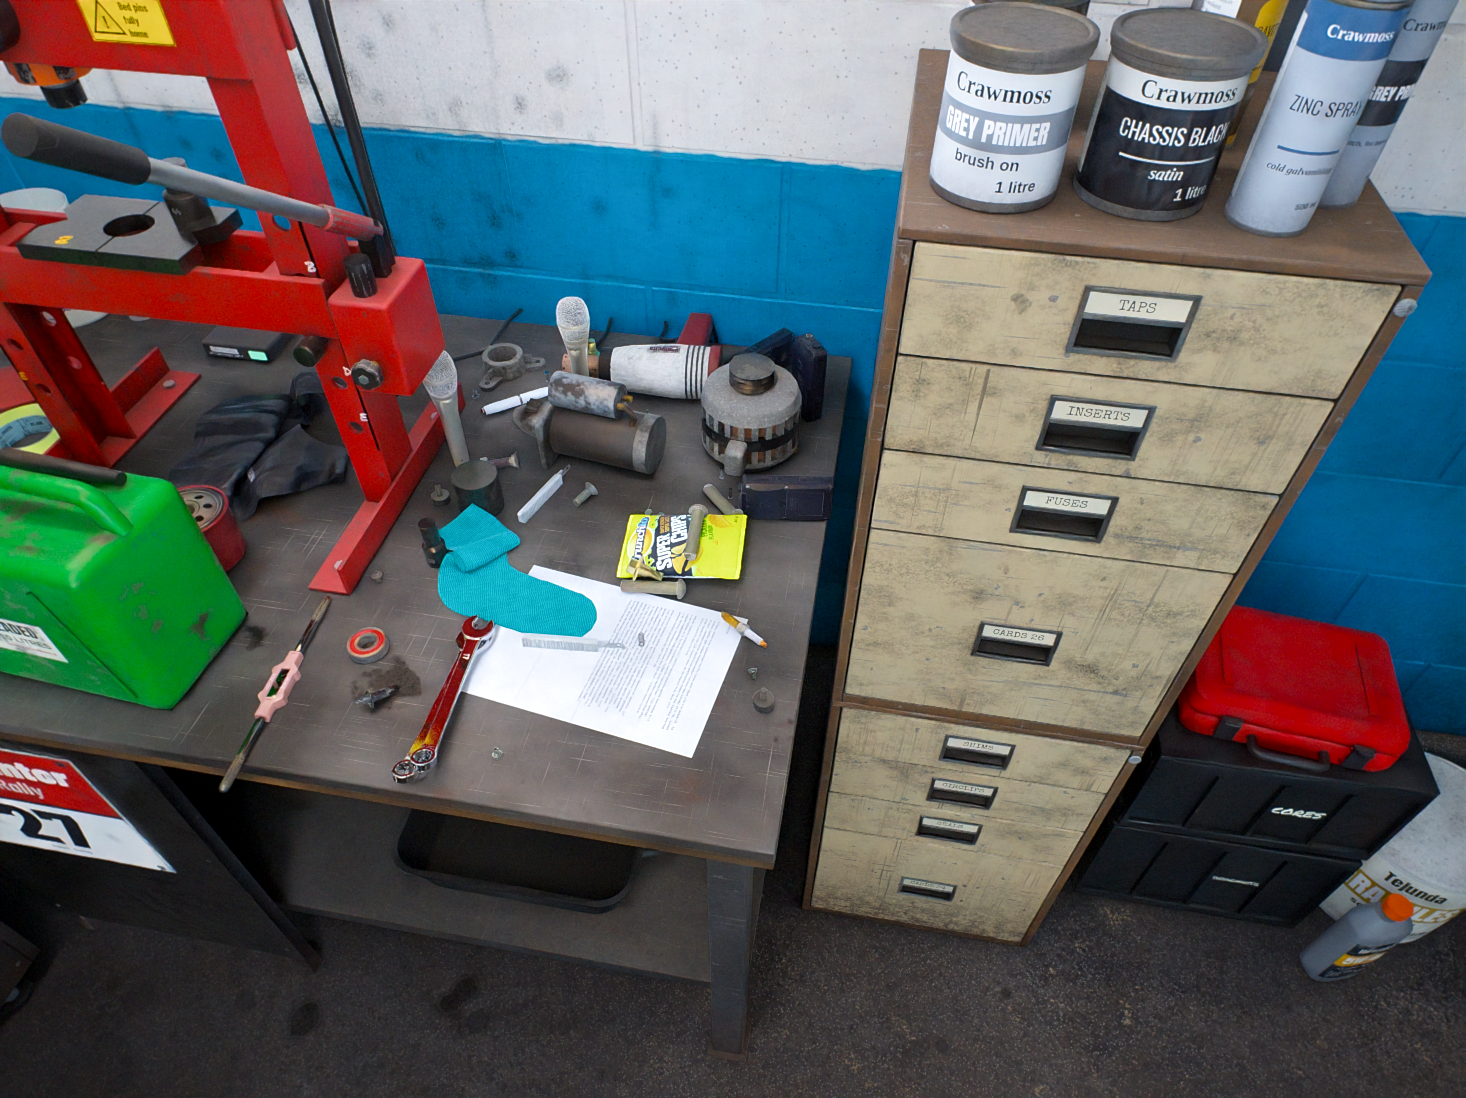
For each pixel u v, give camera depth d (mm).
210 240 1097
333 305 1045
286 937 1537
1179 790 1489
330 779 1019
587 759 1037
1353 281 741
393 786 1012
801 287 1530
